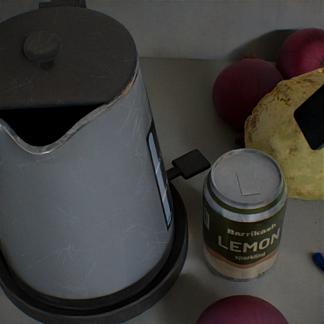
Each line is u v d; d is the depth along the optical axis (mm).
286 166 549
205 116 696
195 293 557
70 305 531
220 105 643
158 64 756
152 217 504
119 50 430
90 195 444
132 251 503
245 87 623
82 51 427
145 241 509
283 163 549
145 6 716
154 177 490
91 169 430
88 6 726
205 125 687
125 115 426
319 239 586
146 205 490
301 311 541
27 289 541
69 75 414
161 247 536
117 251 493
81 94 406
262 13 704
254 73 625
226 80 636
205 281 564
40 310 529
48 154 395
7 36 444
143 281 537
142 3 714
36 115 555
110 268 502
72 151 410
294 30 716
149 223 503
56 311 530
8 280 553
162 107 709
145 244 511
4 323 548
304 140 535
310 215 604
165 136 680
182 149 667
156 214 509
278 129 547
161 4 711
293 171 549
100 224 466
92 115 403
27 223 467
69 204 443
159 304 552
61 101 406
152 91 726
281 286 557
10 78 415
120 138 431
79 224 459
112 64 420
